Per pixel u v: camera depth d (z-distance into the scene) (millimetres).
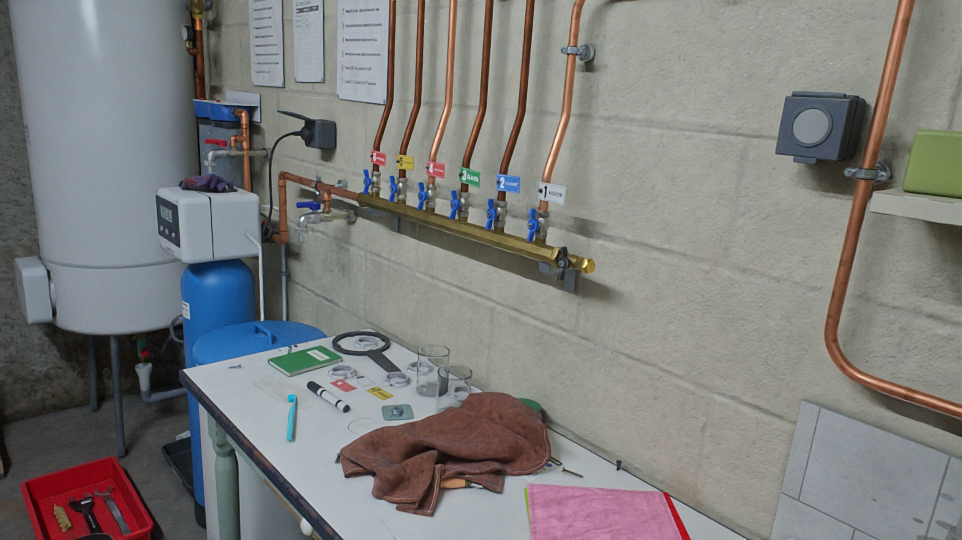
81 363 2703
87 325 2227
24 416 2605
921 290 759
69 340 2650
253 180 2174
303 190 1901
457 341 1443
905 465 787
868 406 820
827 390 855
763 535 950
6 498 2124
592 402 1169
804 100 760
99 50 2000
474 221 1349
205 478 1705
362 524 930
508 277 1295
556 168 1156
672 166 983
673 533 953
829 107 741
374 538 902
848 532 849
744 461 957
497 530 938
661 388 1053
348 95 1637
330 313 1887
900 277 774
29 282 2156
